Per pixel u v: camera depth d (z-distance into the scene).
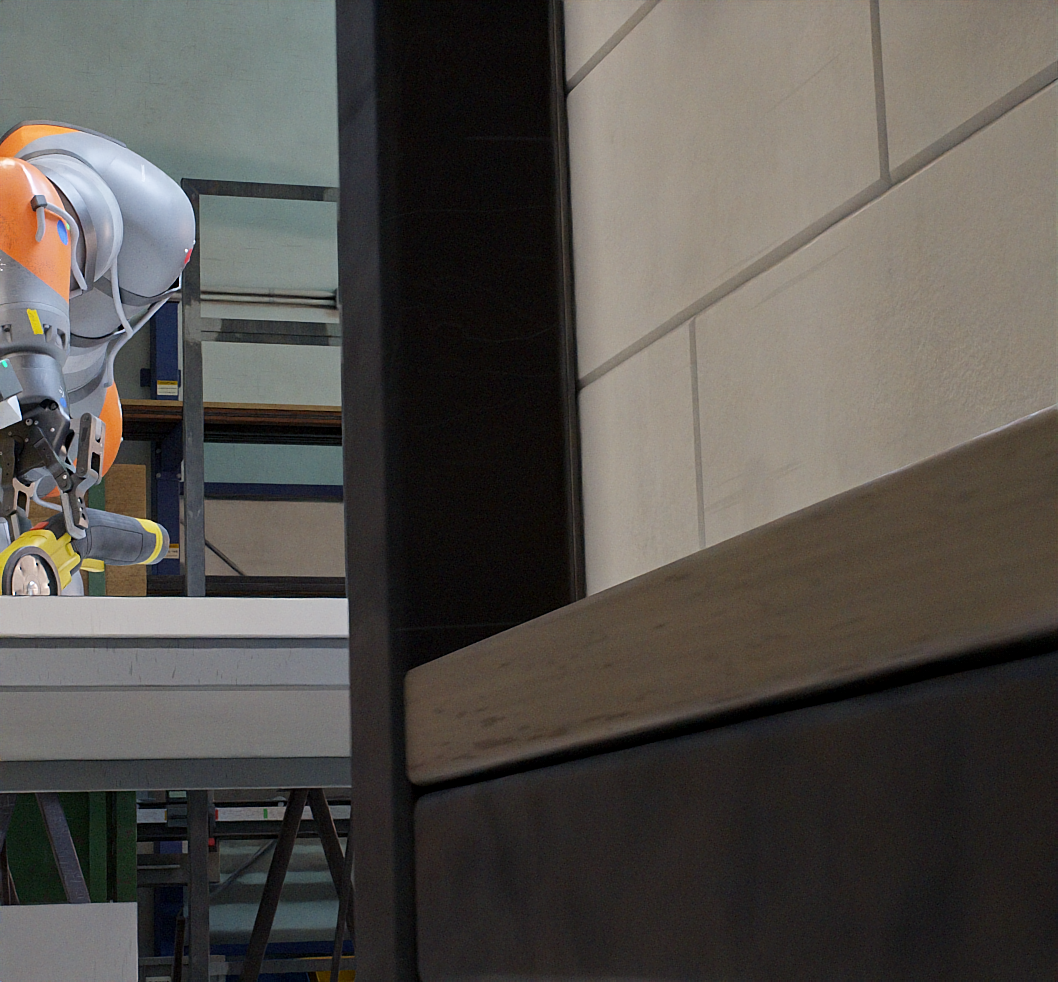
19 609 1.792
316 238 9.004
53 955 2.085
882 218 1.176
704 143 1.395
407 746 0.372
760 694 0.248
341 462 8.878
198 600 1.832
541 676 0.312
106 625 1.809
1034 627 0.196
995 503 0.201
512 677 0.324
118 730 2.621
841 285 1.218
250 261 8.913
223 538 8.697
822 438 1.235
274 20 9.110
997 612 0.201
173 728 2.619
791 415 1.272
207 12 9.037
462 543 0.381
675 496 1.425
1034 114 1.041
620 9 1.533
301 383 8.887
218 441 8.544
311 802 5.621
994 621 0.201
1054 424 0.193
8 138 2.609
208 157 8.937
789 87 1.284
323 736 2.793
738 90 1.349
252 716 2.509
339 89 0.416
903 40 1.159
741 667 0.251
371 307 0.392
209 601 1.834
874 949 0.221
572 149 1.615
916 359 1.139
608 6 1.554
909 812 0.215
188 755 3.012
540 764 0.331
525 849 0.317
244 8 9.084
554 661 0.308
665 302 1.447
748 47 1.337
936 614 0.211
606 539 1.535
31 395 2.177
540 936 0.310
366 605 0.390
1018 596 0.198
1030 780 0.195
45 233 2.239
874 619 0.222
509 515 0.385
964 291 1.096
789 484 1.272
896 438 1.157
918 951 0.213
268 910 5.543
